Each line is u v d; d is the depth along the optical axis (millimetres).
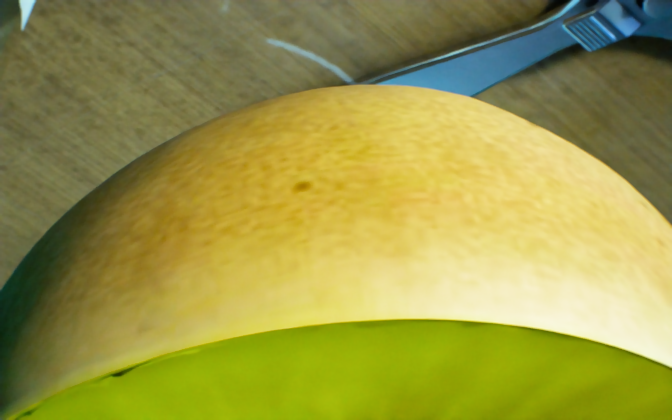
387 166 99
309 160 100
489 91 558
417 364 93
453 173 98
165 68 565
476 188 98
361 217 95
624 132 566
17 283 108
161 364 92
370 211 95
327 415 97
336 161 100
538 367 93
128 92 575
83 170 608
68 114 587
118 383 94
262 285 92
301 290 91
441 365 93
